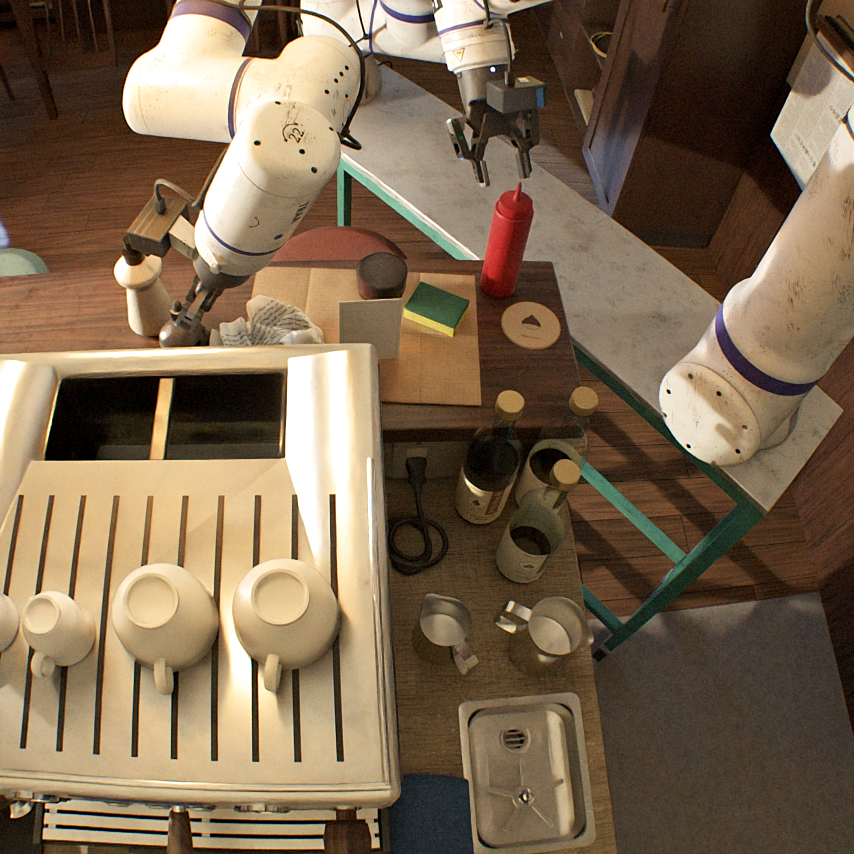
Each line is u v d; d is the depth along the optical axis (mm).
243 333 1034
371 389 743
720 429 911
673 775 1715
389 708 580
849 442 1886
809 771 1722
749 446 886
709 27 1902
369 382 746
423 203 1383
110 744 537
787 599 1997
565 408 1038
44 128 2900
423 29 1321
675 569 1814
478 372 1054
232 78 713
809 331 756
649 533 1870
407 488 1132
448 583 1056
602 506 2124
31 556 616
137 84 718
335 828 560
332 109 722
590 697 978
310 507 669
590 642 913
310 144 645
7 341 1027
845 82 1650
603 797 901
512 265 1075
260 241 717
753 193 2351
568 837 880
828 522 1984
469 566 1072
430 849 826
